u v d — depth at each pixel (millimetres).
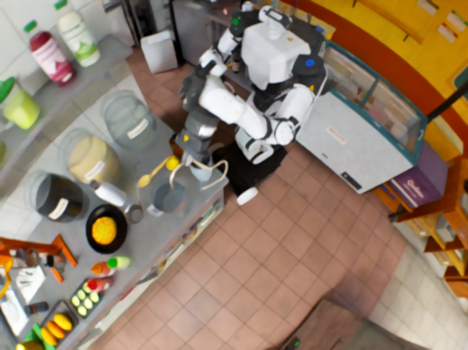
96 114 823
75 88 495
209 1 1476
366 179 1650
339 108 1348
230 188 1914
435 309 1497
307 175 1988
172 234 893
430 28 1348
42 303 680
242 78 2067
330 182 1975
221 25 1680
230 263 1696
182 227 914
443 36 1276
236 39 863
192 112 523
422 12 1280
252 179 1770
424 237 1704
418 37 1536
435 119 1251
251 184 1741
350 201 1917
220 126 2129
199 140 572
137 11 2537
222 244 1746
